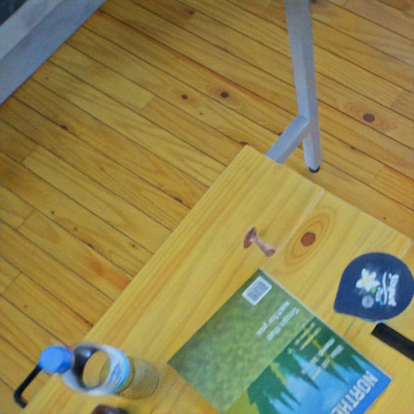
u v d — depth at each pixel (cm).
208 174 126.4
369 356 61.5
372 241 66.1
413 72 131.0
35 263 122.4
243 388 61.0
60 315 117.8
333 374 60.6
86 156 130.8
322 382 60.5
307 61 88.2
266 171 70.6
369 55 133.7
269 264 66.2
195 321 64.6
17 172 130.9
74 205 126.6
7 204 128.2
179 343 63.9
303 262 66.0
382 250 65.6
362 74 132.1
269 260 66.6
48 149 132.4
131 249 121.6
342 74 132.6
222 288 65.7
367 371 60.4
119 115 134.1
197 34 140.4
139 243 122.0
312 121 104.3
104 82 137.8
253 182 70.2
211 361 62.3
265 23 139.8
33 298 119.7
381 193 121.3
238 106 132.0
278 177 70.1
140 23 143.3
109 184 127.7
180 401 61.6
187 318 64.8
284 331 62.7
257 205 69.0
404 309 56.7
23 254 123.4
